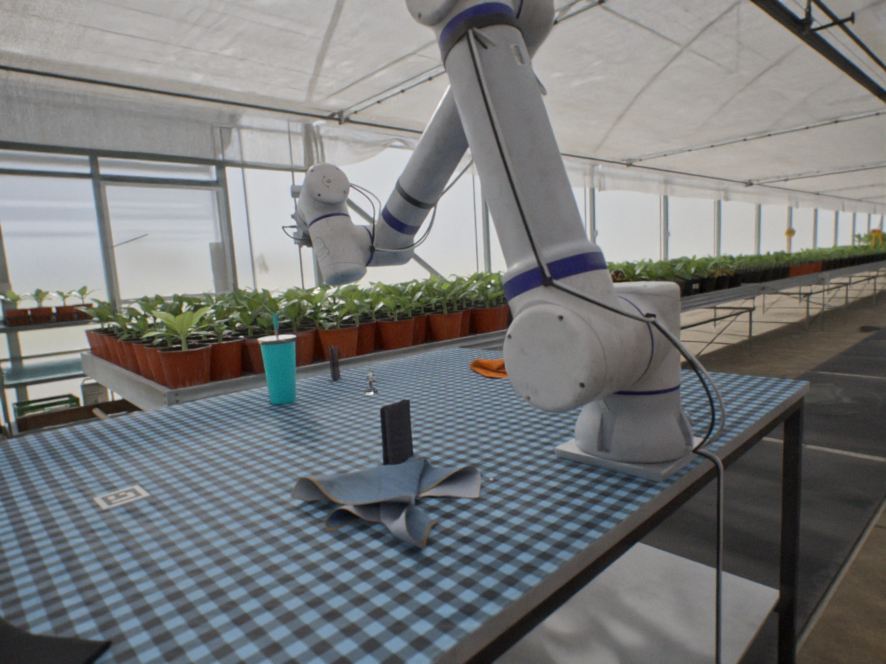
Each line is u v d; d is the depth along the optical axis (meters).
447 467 0.950
